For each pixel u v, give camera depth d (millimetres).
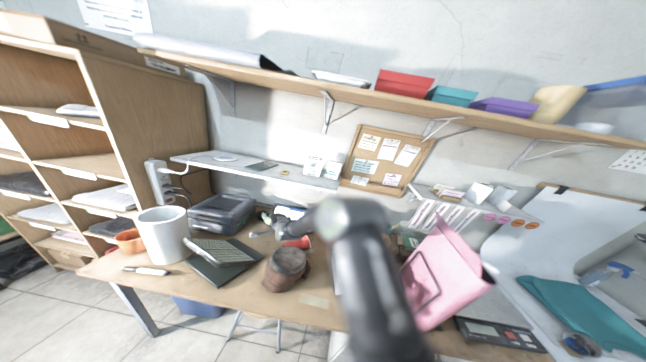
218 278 583
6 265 1043
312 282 651
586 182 794
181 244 606
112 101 513
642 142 470
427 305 531
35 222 849
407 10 584
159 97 625
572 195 812
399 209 993
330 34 639
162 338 898
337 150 860
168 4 652
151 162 653
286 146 882
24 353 770
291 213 911
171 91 657
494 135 743
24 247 1164
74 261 1041
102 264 573
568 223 887
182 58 501
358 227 228
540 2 540
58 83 640
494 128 663
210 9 645
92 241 896
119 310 975
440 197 734
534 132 575
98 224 853
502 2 549
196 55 486
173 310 1022
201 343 908
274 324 1048
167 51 495
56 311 923
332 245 236
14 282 1010
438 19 586
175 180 799
